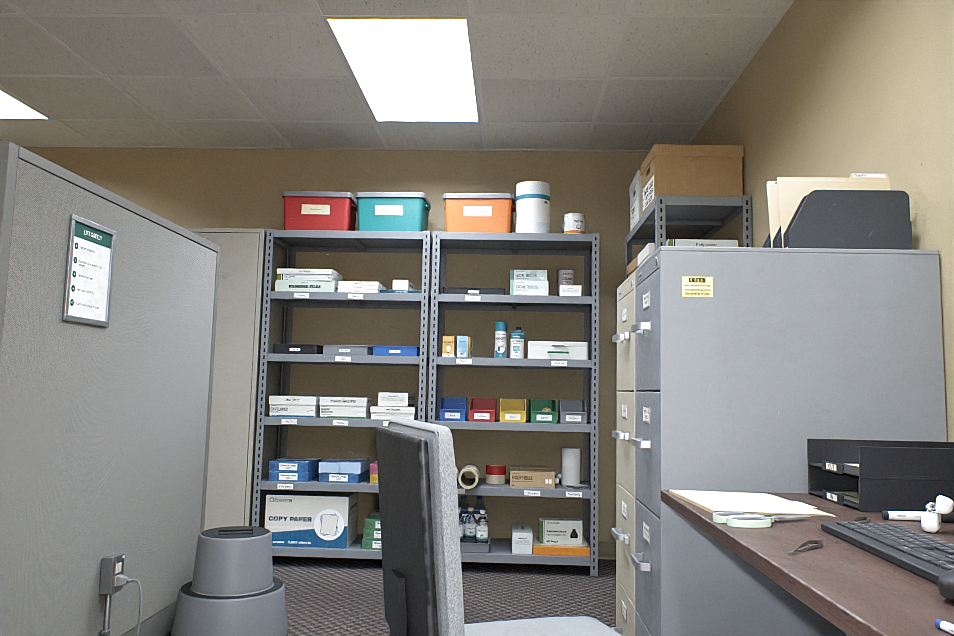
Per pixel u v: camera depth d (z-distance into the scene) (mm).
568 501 4492
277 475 4153
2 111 4233
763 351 1851
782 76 2984
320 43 3320
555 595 3620
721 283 1873
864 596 838
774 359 1848
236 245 4258
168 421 2826
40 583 2068
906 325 1844
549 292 4628
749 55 3339
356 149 4772
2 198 1894
